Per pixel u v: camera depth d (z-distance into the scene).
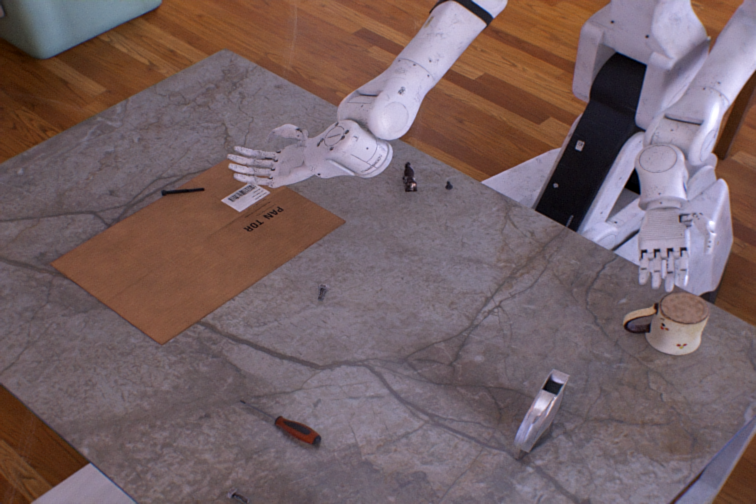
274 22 3.529
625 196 2.427
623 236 2.272
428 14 3.537
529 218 1.876
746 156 2.989
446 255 1.818
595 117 2.070
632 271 1.779
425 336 1.692
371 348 1.678
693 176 2.299
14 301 1.770
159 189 1.957
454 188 1.937
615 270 1.782
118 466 1.537
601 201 2.139
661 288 1.751
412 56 1.666
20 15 3.239
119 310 1.745
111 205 1.930
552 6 3.550
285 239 1.850
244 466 1.531
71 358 1.681
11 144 3.117
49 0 3.263
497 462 1.524
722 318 1.702
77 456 2.345
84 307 1.756
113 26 3.514
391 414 1.588
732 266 2.693
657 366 1.637
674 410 1.579
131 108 2.131
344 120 1.629
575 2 3.564
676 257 1.679
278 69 3.343
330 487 1.502
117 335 1.712
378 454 1.539
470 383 1.624
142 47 3.448
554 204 2.193
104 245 1.852
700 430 1.553
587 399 1.597
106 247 1.849
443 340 1.686
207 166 1.999
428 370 1.644
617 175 2.108
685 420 1.566
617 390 1.607
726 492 2.237
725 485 2.249
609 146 2.069
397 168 1.980
